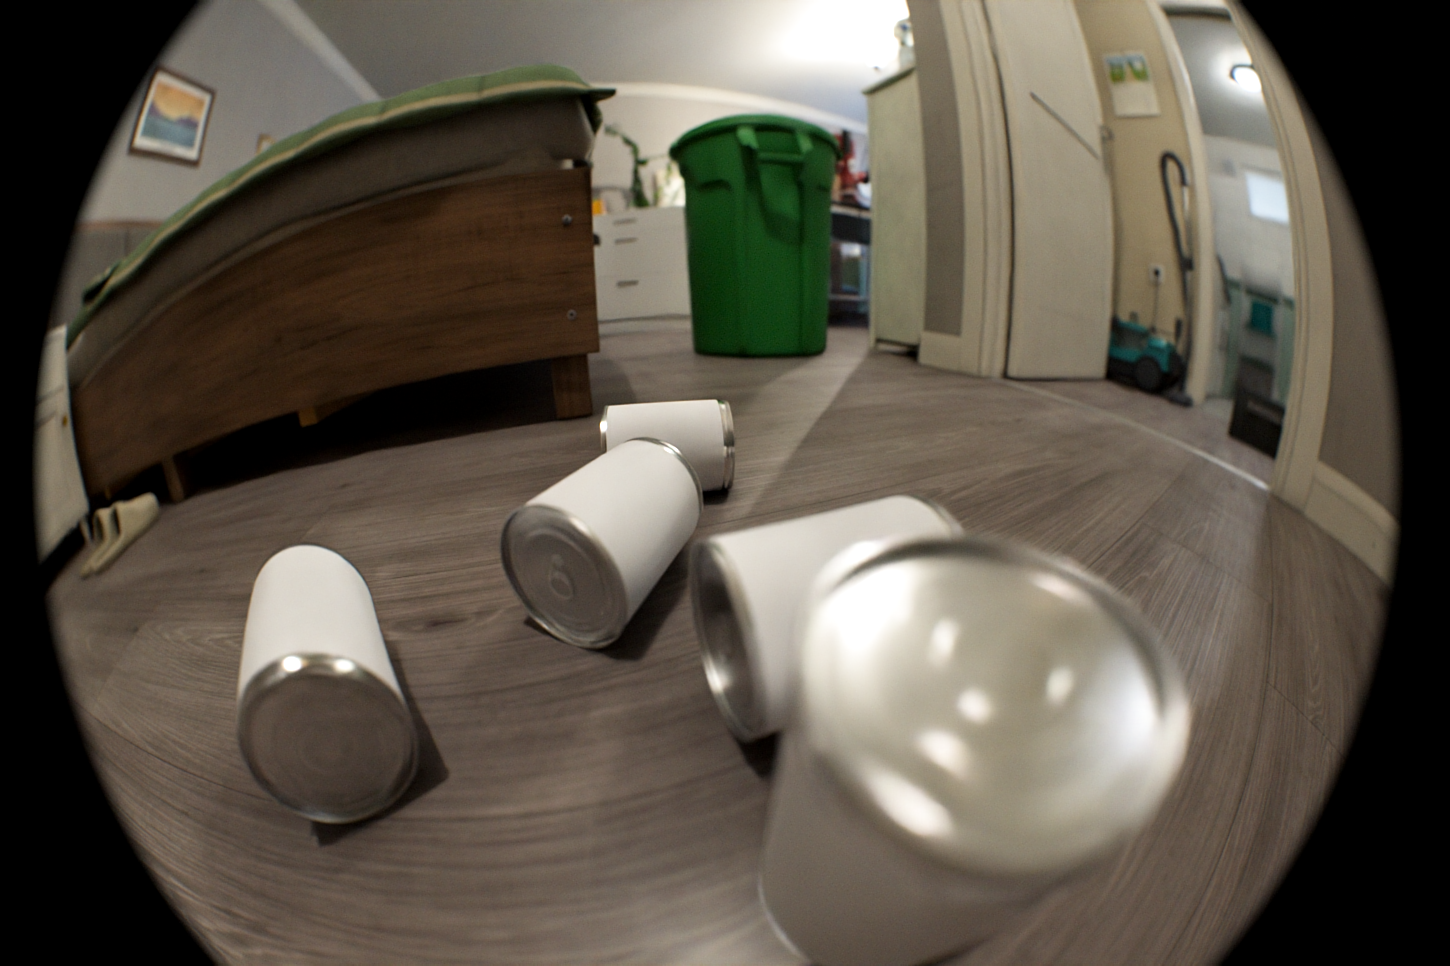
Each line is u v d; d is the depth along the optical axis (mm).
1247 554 181
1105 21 606
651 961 73
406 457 511
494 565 276
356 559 269
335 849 74
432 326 506
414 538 306
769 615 129
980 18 608
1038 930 55
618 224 2482
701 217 1150
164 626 114
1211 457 430
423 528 323
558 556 191
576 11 1869
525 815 118
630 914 88
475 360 548
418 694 163
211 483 441
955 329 1082
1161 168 742
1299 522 174
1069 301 1032
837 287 4300
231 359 355
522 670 189
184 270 245
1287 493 226
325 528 312
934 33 740
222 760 71
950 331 1102
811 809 52
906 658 64
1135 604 187
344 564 159
